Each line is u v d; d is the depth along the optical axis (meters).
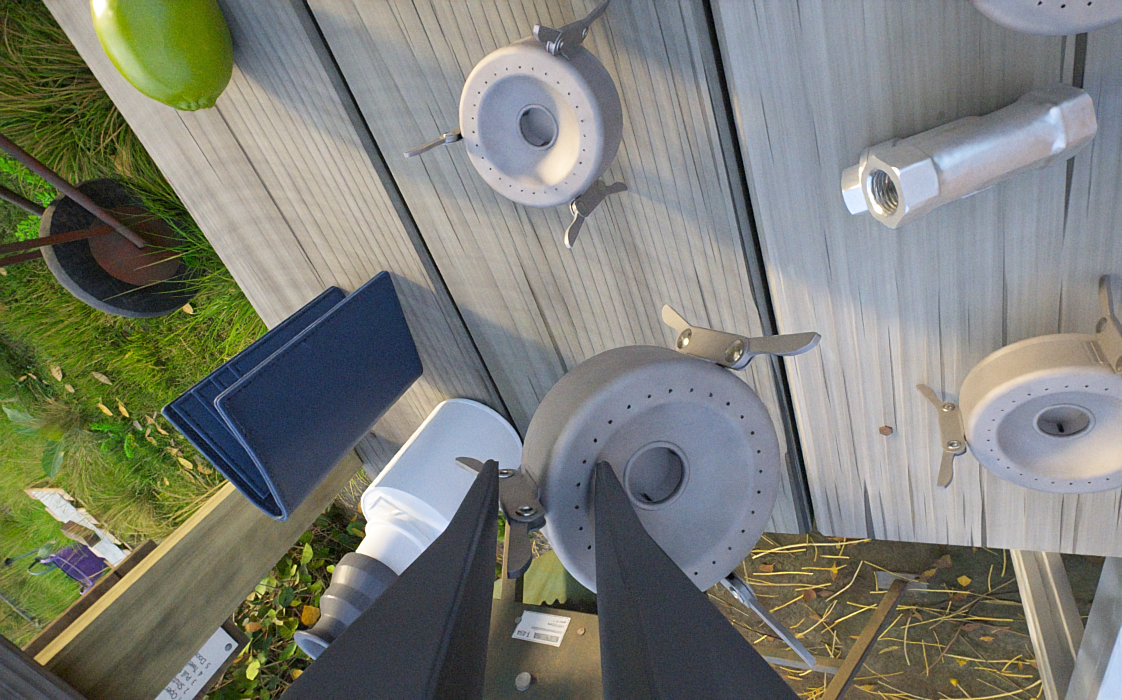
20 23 1.518
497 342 0.386
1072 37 0.201
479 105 0.244
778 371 0.323
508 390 0.409
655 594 0.097
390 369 0.396
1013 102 0.216
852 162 0.247
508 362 0.393
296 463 0.328
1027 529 0.317
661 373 0.142
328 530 2.502
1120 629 0.432
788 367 0.317
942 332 0.273
